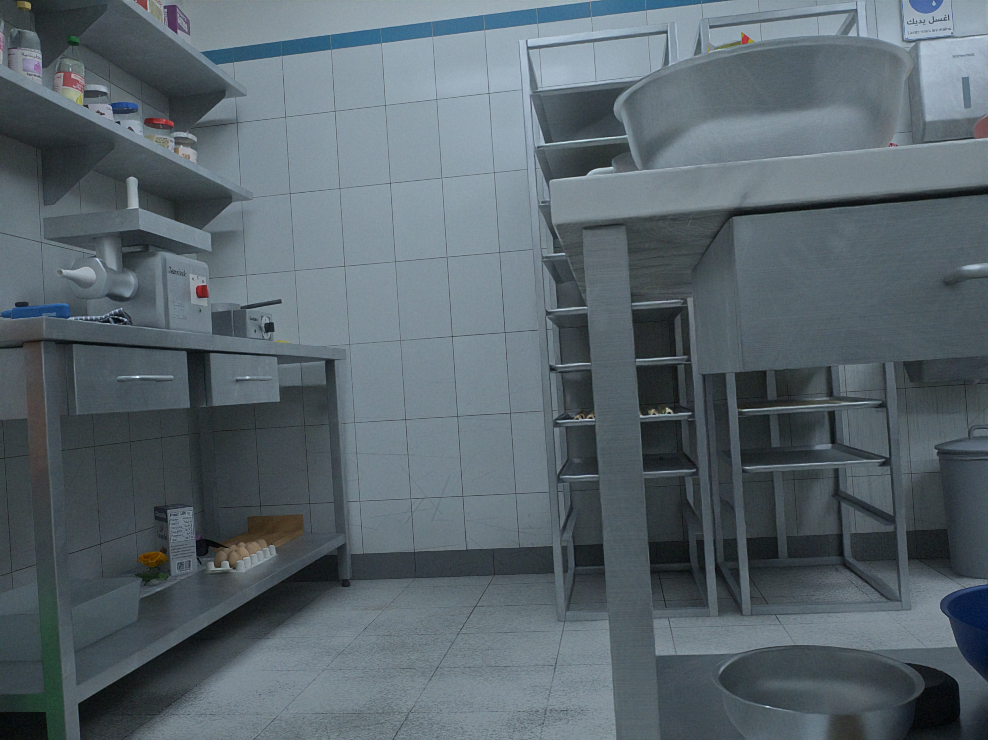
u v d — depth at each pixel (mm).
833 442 3067
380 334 3303
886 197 734
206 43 3410
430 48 3282
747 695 1206
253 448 3372
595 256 779
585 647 2283
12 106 2120
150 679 2247
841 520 3033
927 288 725
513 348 3230
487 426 3242
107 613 1934
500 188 3241
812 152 852
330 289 3332
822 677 1221
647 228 813
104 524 2680
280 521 3231
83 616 1841
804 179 730
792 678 1231
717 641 2256
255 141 3379
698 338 1117
